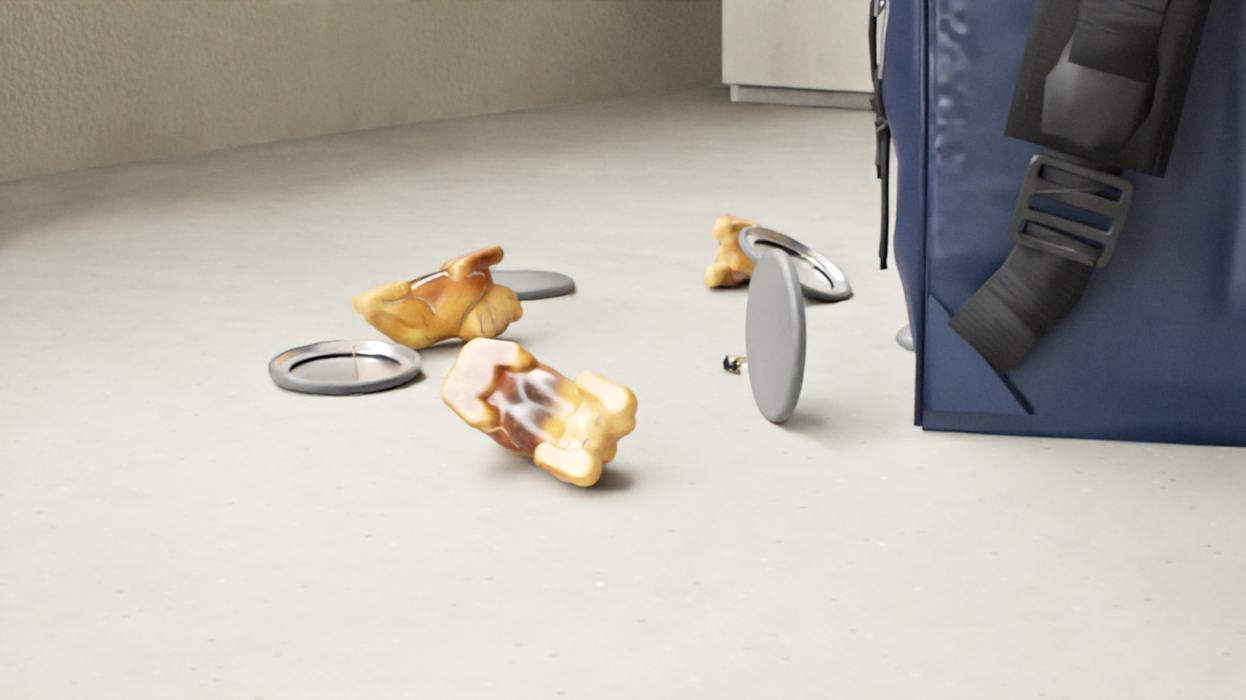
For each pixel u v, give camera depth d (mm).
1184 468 509
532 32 1717
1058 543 447
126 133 1338
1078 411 540
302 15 1470
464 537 459
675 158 1295
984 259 535
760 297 568
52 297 793
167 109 1368
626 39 1842
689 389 612
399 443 548
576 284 806
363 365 643
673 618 401
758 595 415
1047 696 352
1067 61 486
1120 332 529
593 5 1788
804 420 570
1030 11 513
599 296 777
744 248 761
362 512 480
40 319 744
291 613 405
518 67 1708
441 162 1286
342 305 764
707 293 782
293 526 468
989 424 549
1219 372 523
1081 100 490
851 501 485
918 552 443
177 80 1371
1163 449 530
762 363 566
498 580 427
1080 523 462
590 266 852
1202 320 521
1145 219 519
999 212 530
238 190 1153
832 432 556
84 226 1011
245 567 436
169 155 1377
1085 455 525
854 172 1212
